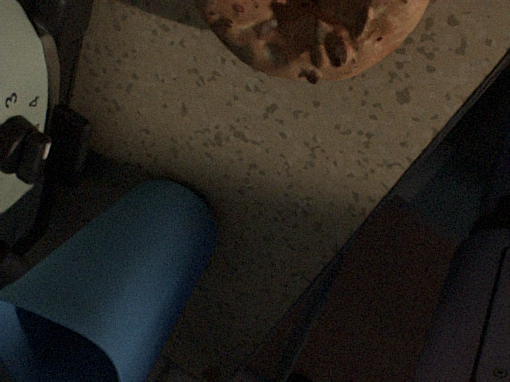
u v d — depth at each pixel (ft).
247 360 1.295
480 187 4.320
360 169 0.923
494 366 0.902
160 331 0.949
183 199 1.047
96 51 1.001
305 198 0.996
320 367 6.115
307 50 0.740
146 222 0.990
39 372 1.001
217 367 1.357
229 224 1.097
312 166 0.955
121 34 0.962
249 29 0.769
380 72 0.825
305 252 1.061
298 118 0.917
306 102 0.897
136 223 0.986
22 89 0.855
